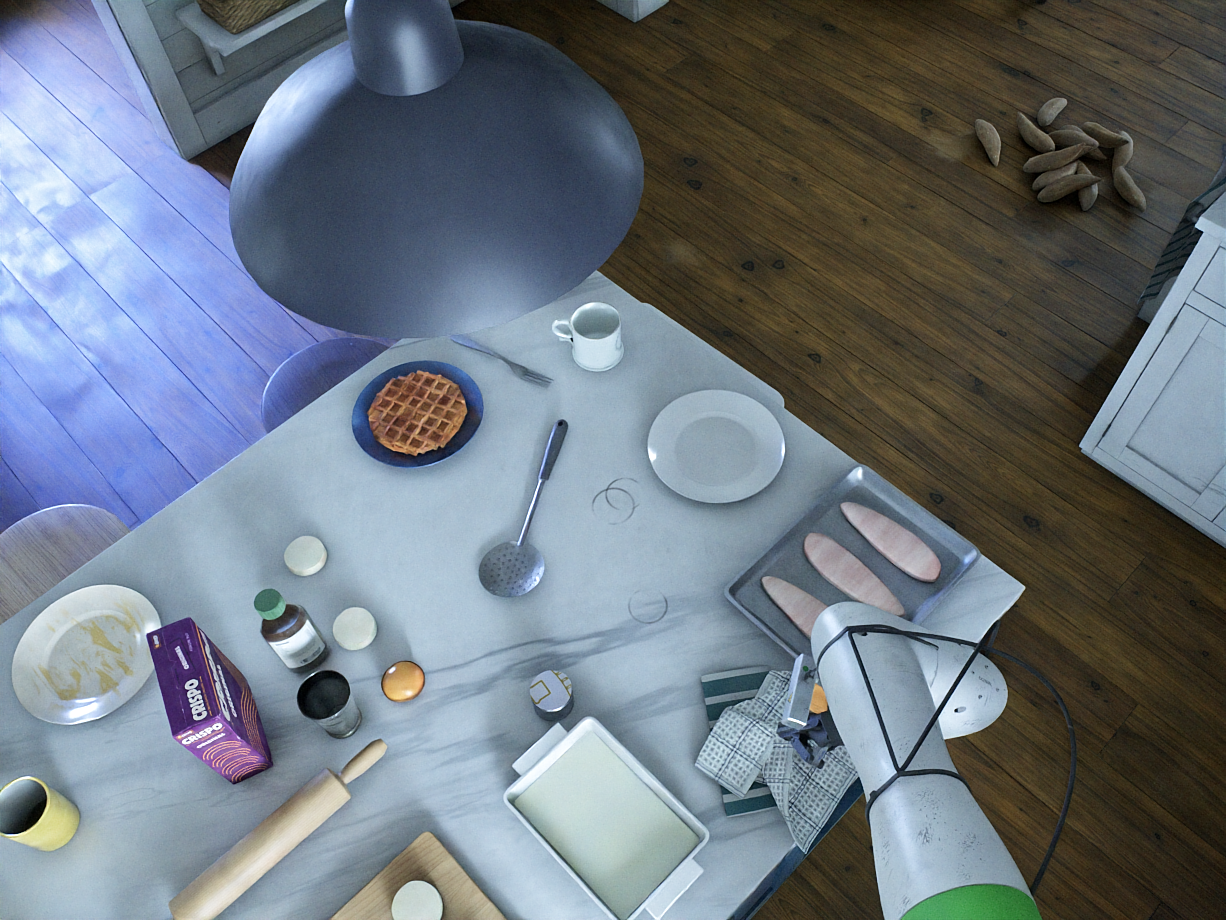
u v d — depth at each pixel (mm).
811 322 3104
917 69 3719
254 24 3210
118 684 1571
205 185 3537
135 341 3170
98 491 2879
